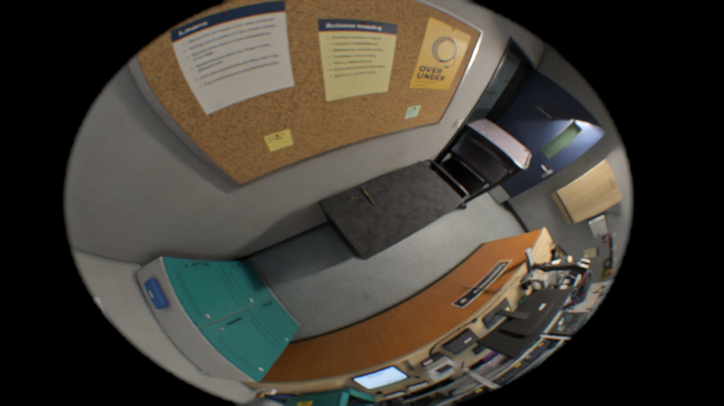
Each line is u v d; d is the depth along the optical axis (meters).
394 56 0.271
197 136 0.268
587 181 0.474
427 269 1.473
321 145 0.558
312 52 0.204
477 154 1.396
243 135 0.353
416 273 1.456
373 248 0.813
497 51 0.212
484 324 0.467
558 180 0.907
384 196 0.956
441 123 0.804
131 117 0.093
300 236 1.626
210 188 0.463
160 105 0.129
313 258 1.523
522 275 0.596
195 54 0.076
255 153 0.436
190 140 0.261
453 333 0.470
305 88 0.306
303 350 0.773
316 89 0.323
